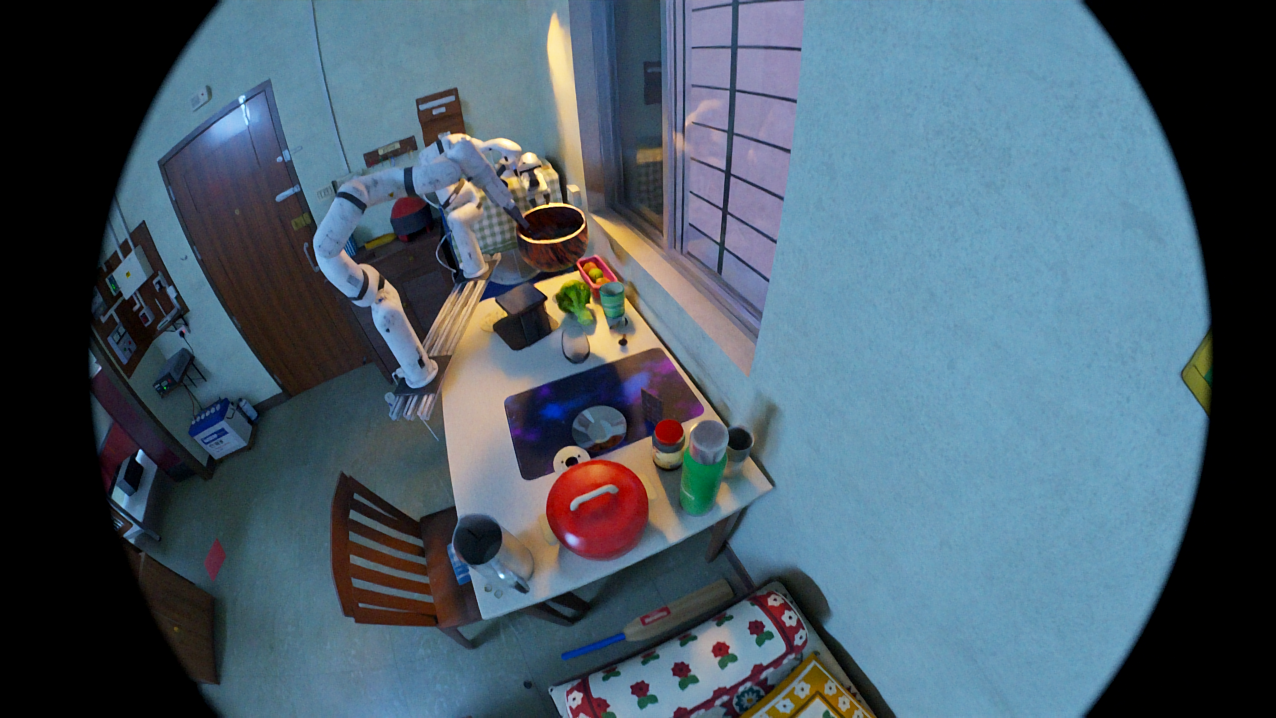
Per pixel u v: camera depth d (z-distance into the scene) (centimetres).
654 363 116.2
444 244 190.7
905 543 49.6
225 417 144.7
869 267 44.0
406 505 153.1
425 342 123.1
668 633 117.2
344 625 103.0
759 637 66.7
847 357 53.6
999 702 25.8
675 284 112.6
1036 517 26.1
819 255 51.9
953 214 29.9
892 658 55.3
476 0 121.5
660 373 113.1
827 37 32.5
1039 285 22.9
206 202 95.9
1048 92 13.7
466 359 120.1
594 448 93.1
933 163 29.5
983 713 28.5
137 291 74.6
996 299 28.3
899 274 39.9
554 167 190.6
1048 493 24.6
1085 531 19.0
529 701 95.1
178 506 112.8
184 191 80.1
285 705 60.4
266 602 96.5
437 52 132.6
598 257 154.1
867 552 59.7
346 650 94.4
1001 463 31.2
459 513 80.0
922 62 24.1
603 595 128.7
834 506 66.9
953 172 27.7
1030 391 26.4
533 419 101.3
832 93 36.9
